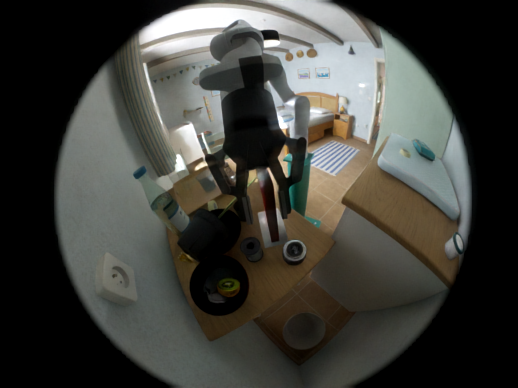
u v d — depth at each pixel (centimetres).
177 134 200.2
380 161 36.2
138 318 9.9
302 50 199.0
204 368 10.3
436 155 36.1
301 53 207.4
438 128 25.9
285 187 16.5
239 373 14.2
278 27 100.2
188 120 288.9
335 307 69.4
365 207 28.1
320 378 17.1
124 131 38.6
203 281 29.2
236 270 31.4
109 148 23.5
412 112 39.4
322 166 193.1
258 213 45.7
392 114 54.5
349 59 143.3
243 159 15.6
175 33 55.3
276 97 382.8
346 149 227.4
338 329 53.4
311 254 34.4
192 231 29.1
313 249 35.3
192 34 70.4
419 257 15.6
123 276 12.1
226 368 13.9
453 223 12.7
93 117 12.6
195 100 268.4
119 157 30.3
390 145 41.9
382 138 72.5
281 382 16.1
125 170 33.3
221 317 24.6
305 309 73.9
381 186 32.0
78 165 8.7
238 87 12.2
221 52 13.7
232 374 12.6
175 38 62.2
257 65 8.9
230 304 25.5
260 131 15.7
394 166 31.5
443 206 16.6
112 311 5.9
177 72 191.1
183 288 30.4
